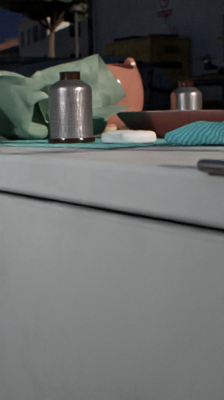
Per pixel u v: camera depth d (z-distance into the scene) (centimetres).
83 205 57.3
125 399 52.3
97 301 54.3
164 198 46.3
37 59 922.6
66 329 58.7
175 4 831.1
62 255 58.1
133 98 115.7
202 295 44.0
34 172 60.8
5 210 66.2
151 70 454.4
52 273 59.8
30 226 62.3
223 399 43.3
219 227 42.5
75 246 56.3
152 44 792.4
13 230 65.2
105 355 54.0
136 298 50.0
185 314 45.6
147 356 49.5
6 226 66.4
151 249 48.0
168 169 46.0
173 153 59.8
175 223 46.9
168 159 52.5
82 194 54.7
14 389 68.3
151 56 793.6
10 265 66.4
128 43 824.6
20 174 63.0
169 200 45.9
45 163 59.2
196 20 803.6
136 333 50.4
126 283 50.8
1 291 68.6
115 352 52.8
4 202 66.3
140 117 91.2
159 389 48.7
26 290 64.1
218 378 43.5
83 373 57.0
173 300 46.5
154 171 47.1
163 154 58.7
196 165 42.5
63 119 81.9
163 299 47.4
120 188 50.4
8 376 69.1
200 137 70.4
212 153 58.5
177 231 45.6
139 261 49.3
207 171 42.0
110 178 51.3
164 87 508.1
